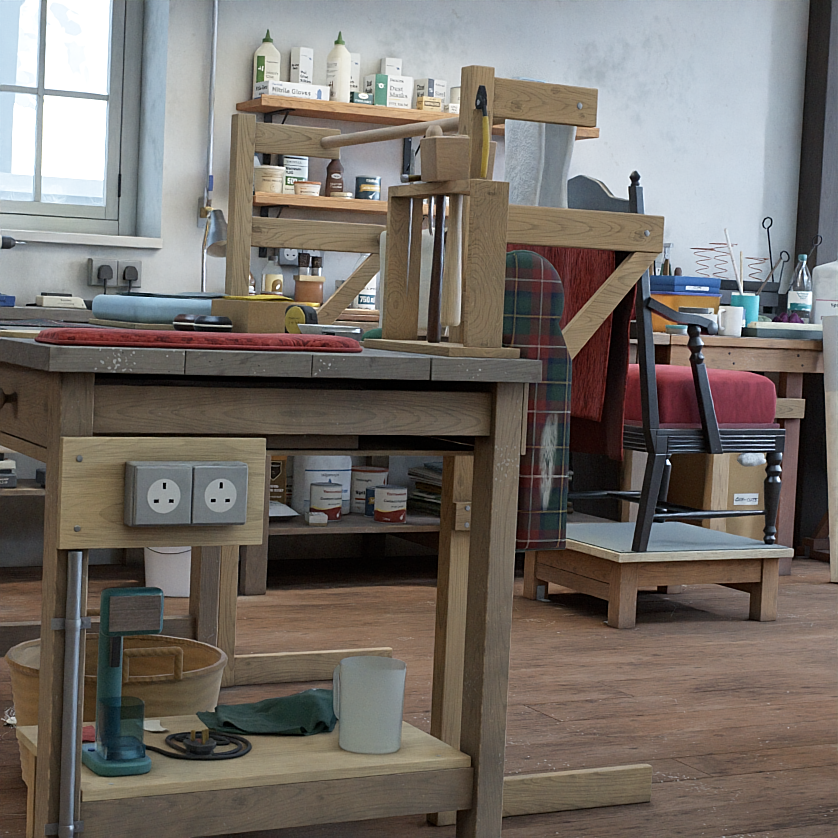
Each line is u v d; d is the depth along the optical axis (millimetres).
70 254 5798
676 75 6814
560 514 3143
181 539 2581
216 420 2626
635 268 3256
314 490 5767
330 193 6141
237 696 4088
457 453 2878
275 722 3013
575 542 5330
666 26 6776
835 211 7039
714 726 4008
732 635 5154
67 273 5798
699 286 6505
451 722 3140
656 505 5524
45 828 2538
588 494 5701
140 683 3124
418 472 6164
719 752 3772
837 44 6978
